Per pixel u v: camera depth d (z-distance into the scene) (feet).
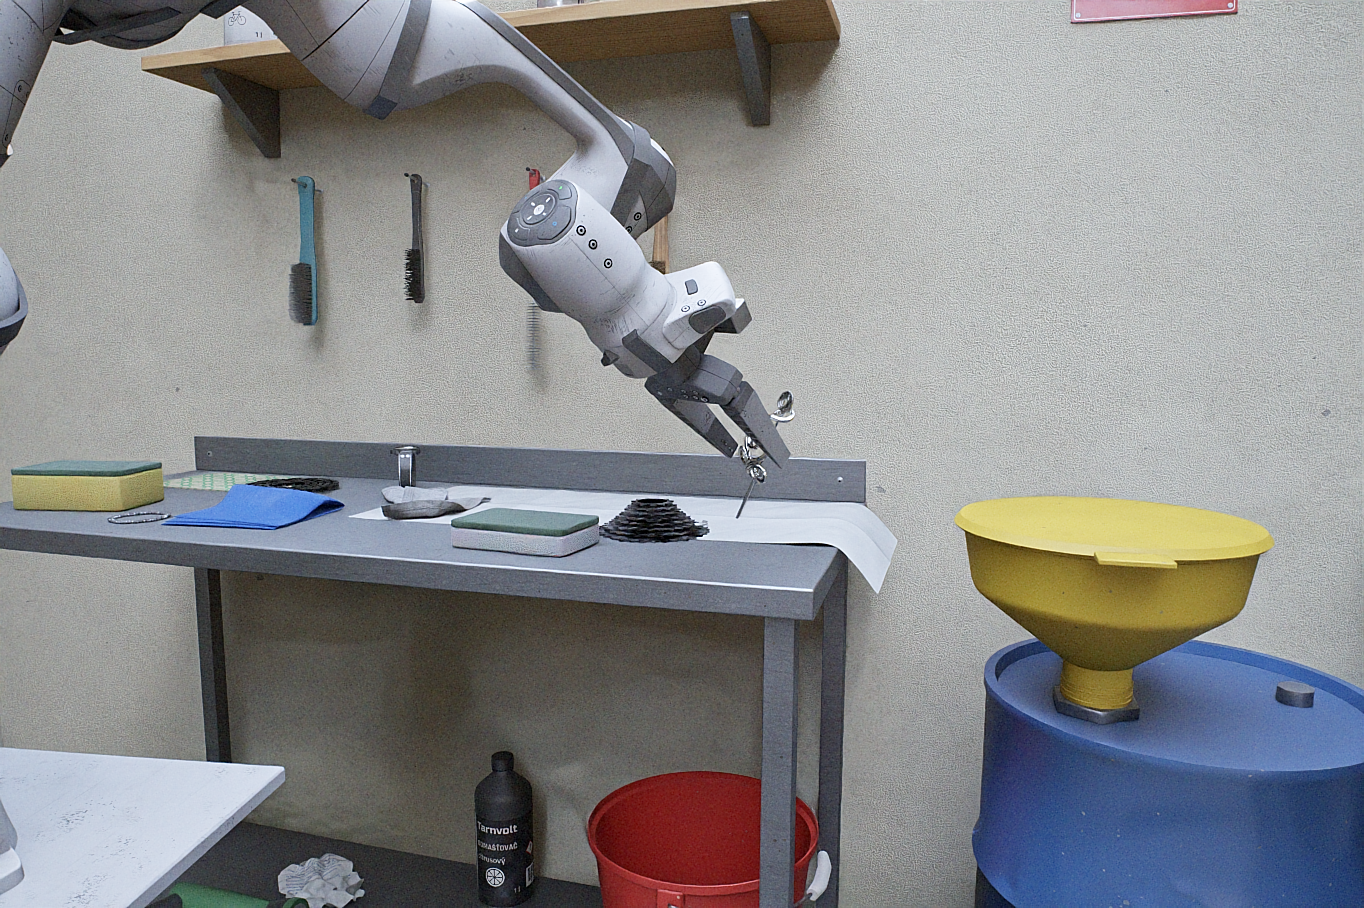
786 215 4.408
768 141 4.395
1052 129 4.050
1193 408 4.011
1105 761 2.709
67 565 5.892
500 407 4.922
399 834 5.390
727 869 4.309
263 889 4.795
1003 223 4.147
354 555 3.219
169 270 5.427
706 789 4.334
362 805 5.441
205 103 5.240
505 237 2.808
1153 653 2.840
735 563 3.115
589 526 3.353
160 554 3.457
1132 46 3.927
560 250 2.482
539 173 4.629
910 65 4.184
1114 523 2.799
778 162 4.393
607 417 4.763
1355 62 3.703
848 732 4.587
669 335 2.727
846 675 4.560
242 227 5.254
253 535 3.526
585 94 2.670
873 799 4.587
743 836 4.284
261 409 5.344
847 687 4.564
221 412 5.426
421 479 4.942
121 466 4.104
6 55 1.750
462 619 5.120
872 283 4.332
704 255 4.537
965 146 4.157
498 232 4.822
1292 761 2.671
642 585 2.932
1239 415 3.963
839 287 4.376
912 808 4.537
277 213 5.180
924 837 4.536
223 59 4.531
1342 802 2.556
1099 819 2.733
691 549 3.326
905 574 4.430
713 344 4.571
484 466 4.830
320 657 5.411
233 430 5.415
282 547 3.322
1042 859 2.898
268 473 5.218
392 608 5.238
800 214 4.390
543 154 4.710
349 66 2.361
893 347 4.336
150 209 5.421
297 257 5.173
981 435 4.269
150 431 5.588
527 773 5.110
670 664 4.809
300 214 4.969
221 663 5.373
